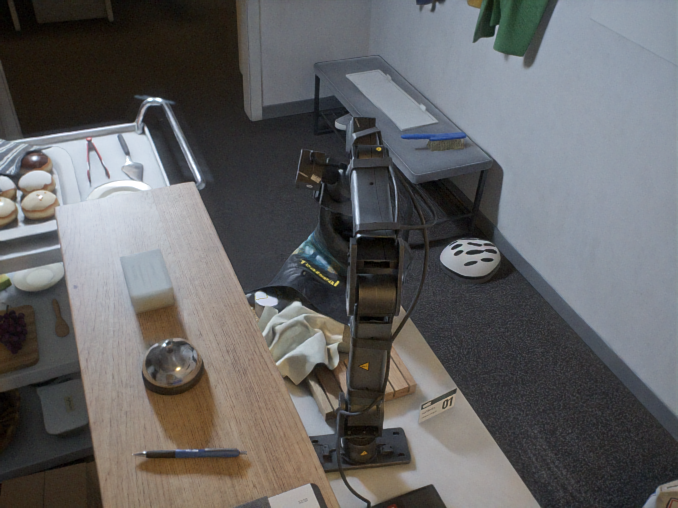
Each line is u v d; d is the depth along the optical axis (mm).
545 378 2336
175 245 1128
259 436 845
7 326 1664
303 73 3597
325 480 802
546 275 2621
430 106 3003
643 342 2211
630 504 1977
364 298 966
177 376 872
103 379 902
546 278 2625
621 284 2246
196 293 1040
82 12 4551
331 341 1394
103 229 1151
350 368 1084
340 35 3543
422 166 2609
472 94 2820
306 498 777
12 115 3104
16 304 1815
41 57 4132
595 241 2318
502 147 2704
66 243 1117
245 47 3412
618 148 2124
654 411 2225
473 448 1241
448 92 2993
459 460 1220
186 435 841
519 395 2272
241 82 4003
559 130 2363
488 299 2635
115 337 961
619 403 2267
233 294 1043
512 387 2297
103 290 1035
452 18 2833
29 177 1557
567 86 2277
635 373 2271
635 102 2019
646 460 2097
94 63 4104
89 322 982
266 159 3351
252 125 3609
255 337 975
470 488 1177
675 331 2073
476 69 2752
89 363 922
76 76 3955
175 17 4747
